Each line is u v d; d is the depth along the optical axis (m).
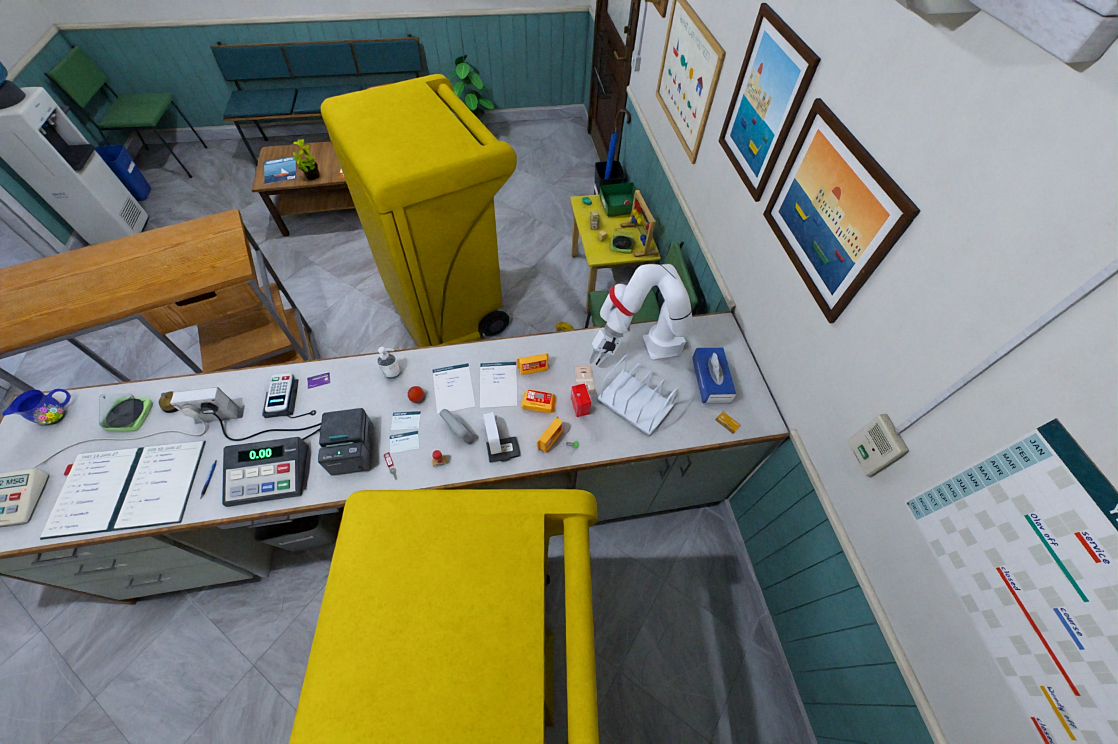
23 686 2.102
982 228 1.069
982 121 1.041
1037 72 0.929
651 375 2.013
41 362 3.029
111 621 2.250
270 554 2.416
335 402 1.896
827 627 1.808
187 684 2.124
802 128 1.588
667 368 2.035
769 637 2.253
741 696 2.161
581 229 3.138
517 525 1.278
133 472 1.711
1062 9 0.826
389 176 2.087
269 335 2.616
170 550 1.816
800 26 1.567
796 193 1.677
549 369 2.014
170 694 2.102
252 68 3.917
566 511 1.305
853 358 1.512
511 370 2.004
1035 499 1.023
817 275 1.621
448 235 2.449
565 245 3.774
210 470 1.717
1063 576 0.988
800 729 2.076
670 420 1.897
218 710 2.076
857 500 1.573
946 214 1.148
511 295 3.464
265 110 3.872
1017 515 1.065
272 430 1.815
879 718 1.585
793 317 1.795
